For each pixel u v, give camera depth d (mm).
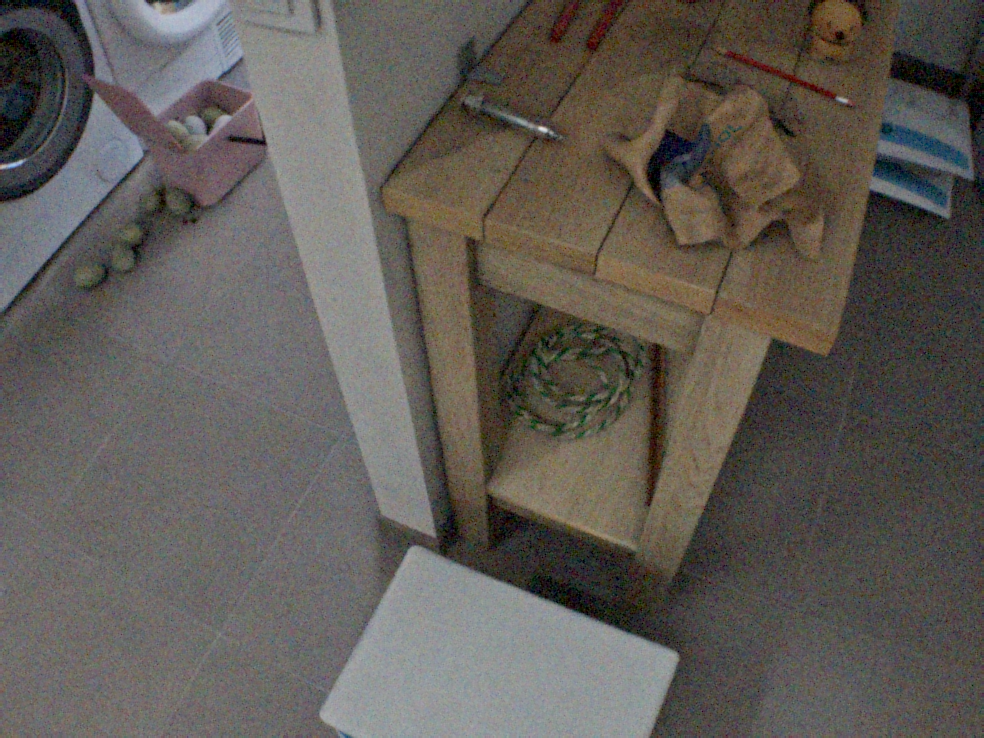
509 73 900
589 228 760
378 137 782
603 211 772
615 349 1433
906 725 1279
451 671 1032
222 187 2049
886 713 1296
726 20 960
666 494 1077
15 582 1478
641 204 777
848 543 1489
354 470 1616
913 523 1504
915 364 1717
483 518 1401
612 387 1414
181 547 1526
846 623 1400
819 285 715
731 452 1613
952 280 1852
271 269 1923
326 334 1053
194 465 1629
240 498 1585
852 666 1352
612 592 1459
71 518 1562
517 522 1544
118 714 1335
